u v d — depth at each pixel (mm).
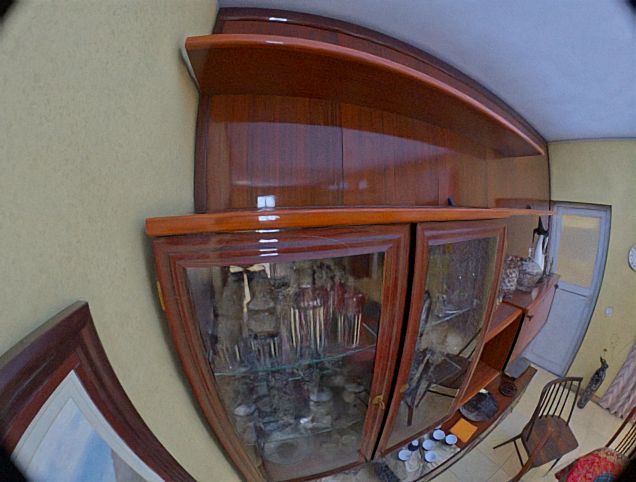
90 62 91
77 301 109
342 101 650
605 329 703
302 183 656
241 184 599
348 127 680
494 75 766
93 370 96
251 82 494
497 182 1012
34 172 63
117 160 194
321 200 682
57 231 97
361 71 460
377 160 729
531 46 419
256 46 341
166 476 111
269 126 601
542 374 1334
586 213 1122
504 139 790
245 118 574
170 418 217
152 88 247
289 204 652
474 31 504
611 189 743
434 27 561
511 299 866
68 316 85
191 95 447
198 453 243
